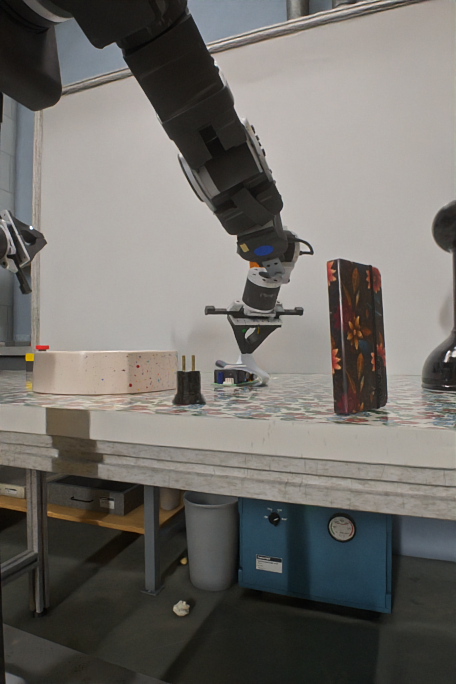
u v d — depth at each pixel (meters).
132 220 1.272
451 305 0.963
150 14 0.294
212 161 0.430
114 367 0.611
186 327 1.203
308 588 1.371
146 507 1.494
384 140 1.017
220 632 1.268
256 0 1.986
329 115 1.065
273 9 1.956
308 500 0.381
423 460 0.338
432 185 0.978
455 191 0.961
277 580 1.407
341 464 0.371
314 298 1.076
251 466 0.400
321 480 0.387
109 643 1.215
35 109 0.366
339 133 1.056
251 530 1.441
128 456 0.450
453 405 0.465
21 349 1.652
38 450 0.507
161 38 0.324
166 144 1.233
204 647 1.201
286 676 1.084
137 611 1.374
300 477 0.393
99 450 0.462
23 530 2.000
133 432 0.435
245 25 2.005
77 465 0.473
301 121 1.091
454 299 0.626
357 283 0.434
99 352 0.608
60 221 1.371
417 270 0.989
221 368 0.778
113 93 1.303
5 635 0.562
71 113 1.362
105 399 0.549
